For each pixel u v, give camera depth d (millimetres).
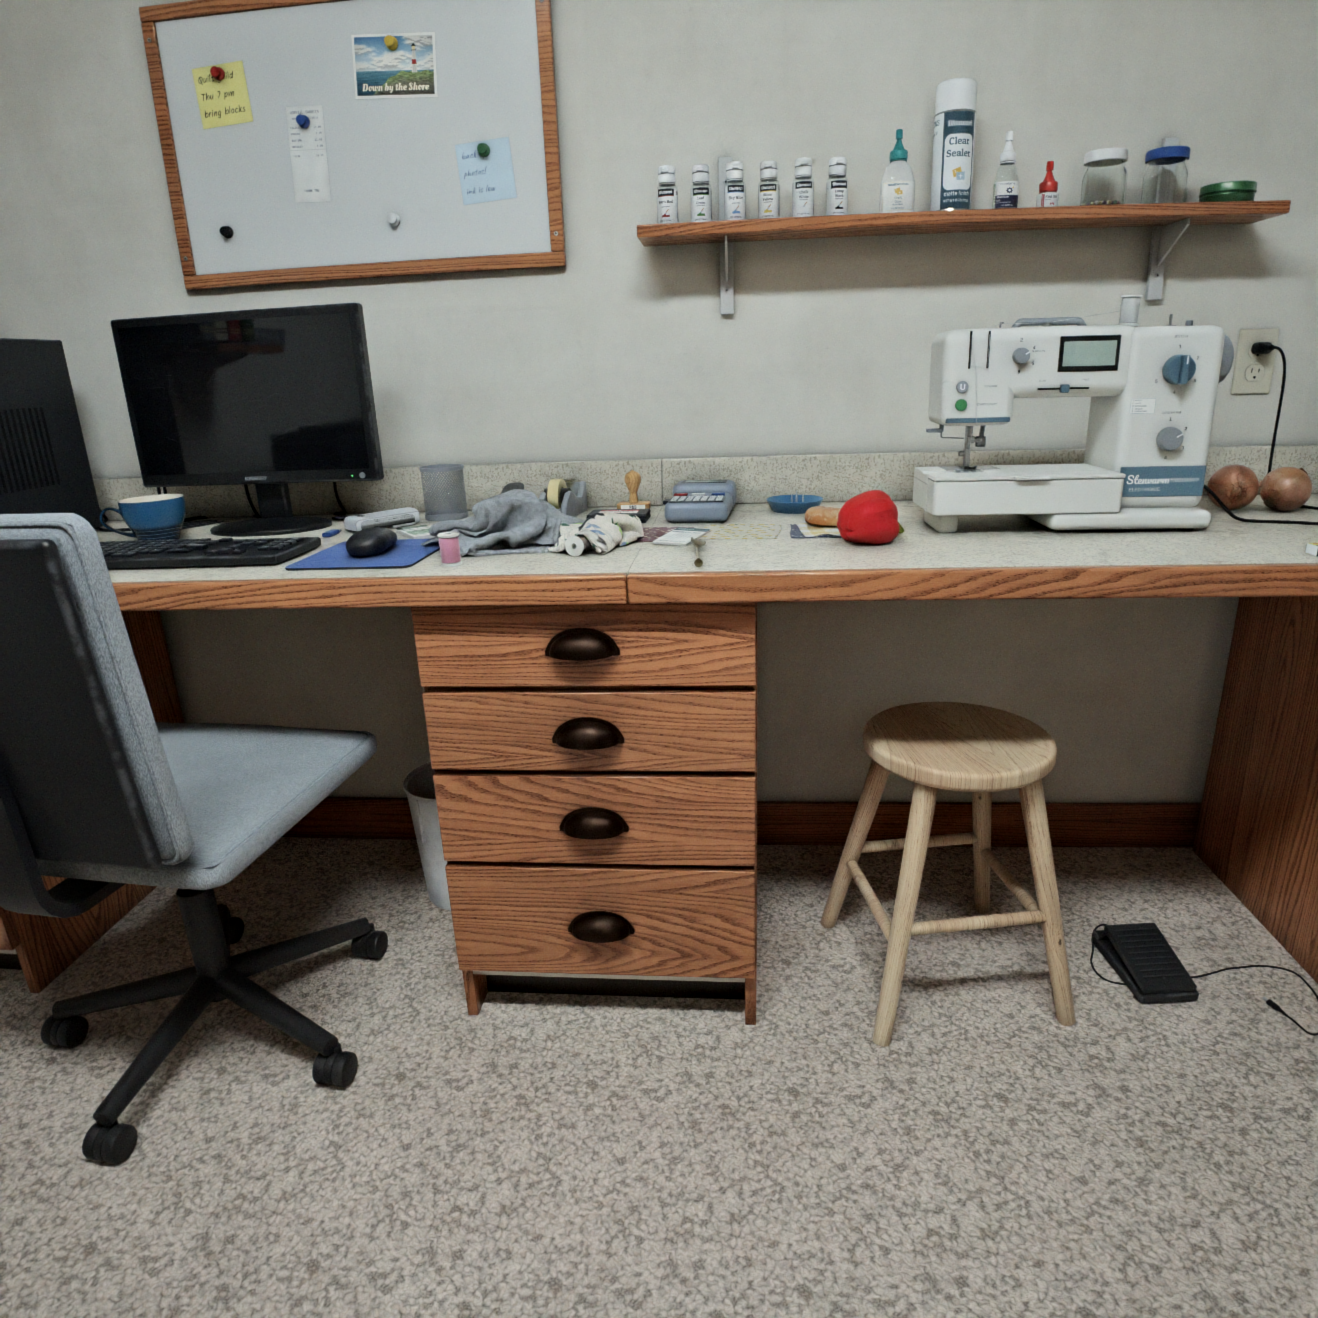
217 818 1129
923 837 1262
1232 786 1647
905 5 1385
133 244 1613
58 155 1571
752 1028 1361
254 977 1518
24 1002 1464
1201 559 1070
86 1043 1367
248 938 1628
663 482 1654
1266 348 1465
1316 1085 1193
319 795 1247
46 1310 951
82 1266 1003
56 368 1557
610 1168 1123
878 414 1597
